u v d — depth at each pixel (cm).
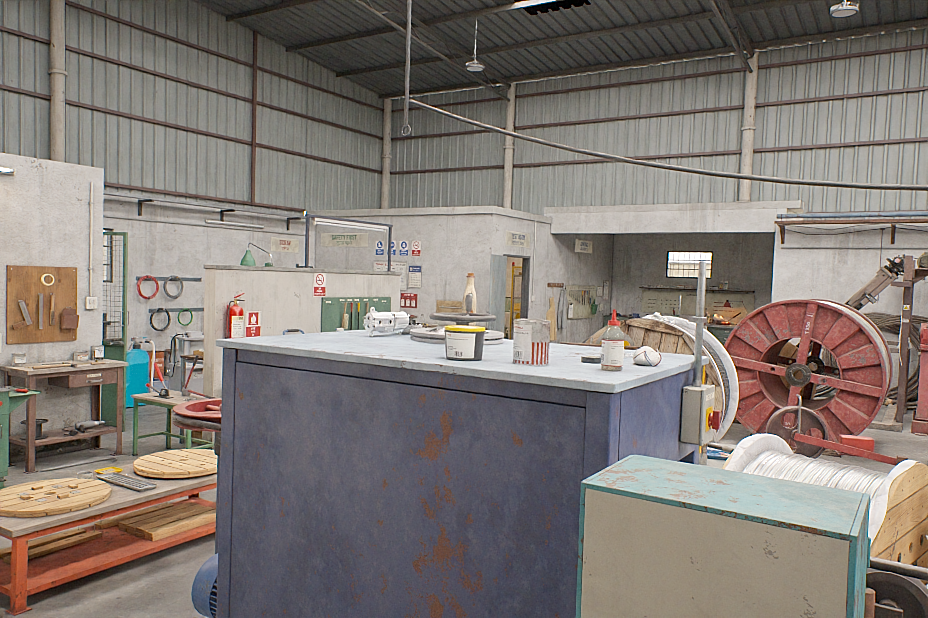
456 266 1268.1
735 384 675.8
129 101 1129.6
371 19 1229.2
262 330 728.5
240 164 1313.1
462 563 209.6
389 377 223.2
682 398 236.6
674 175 1310.0
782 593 130.5
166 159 1184.6
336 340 272.9
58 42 1013.8
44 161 636.8
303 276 772.1
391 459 222.7
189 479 448.5
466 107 1537.3
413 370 218.3
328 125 1492.5
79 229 665.2
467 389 208.2
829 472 321.2
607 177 1377.1
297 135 1425.7
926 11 1057.6
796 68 1200.5
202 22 1232.5
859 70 1153.2
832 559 126.1
